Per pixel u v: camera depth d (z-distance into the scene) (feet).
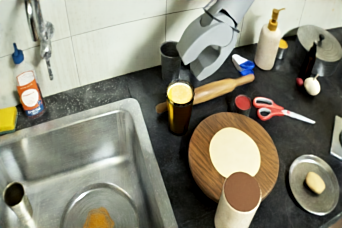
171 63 2.869
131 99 2.948
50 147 2.826
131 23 2.830
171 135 2.712
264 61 3.218
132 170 3.179
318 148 2.666
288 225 2.215
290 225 2.214
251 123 2.665
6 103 2.815
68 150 2.941
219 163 2.392
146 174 2.605
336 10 3.768
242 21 3.314
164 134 2.716
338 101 3.055
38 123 2.738
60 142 2.838
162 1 2.800
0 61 2.510
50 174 3.034
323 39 3.264
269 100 2.965
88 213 2.878
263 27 3.093
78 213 2.870
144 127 2.749
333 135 2.727
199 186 2.317
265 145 2.524
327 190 2.390
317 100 3.047
